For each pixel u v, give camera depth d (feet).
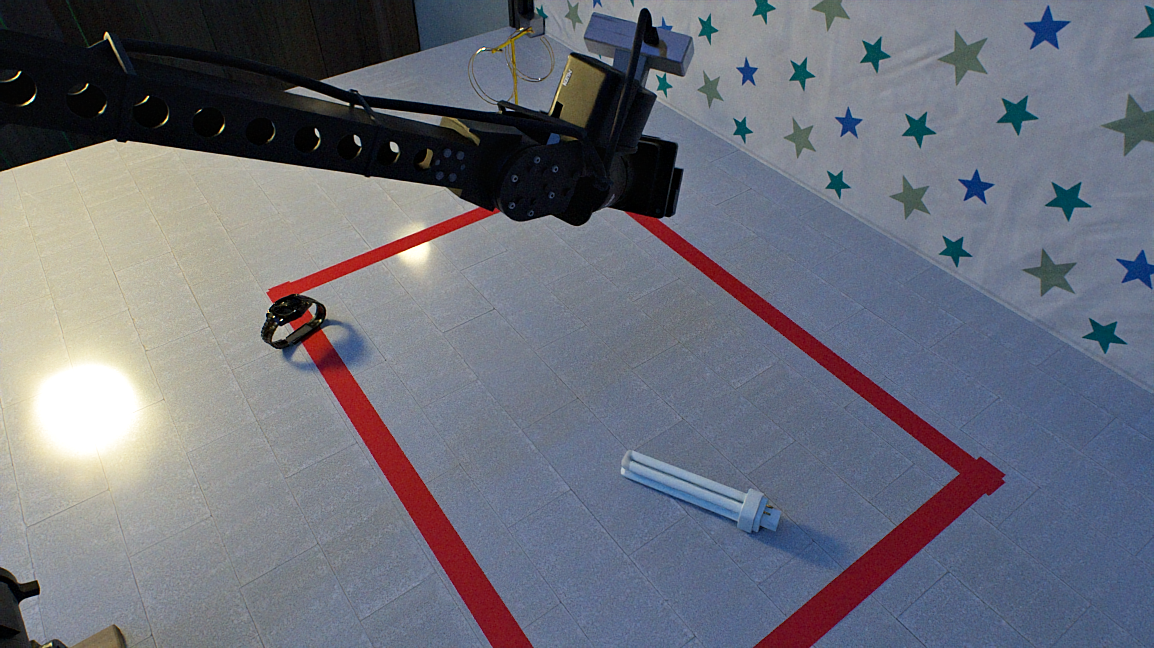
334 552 2.293
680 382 2.784
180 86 1.172
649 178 2.206
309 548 2.303
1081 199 2.645
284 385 2.791
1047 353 2.875
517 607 2.161
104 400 2.746
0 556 2.293
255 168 3.886
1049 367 2.822
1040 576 2.216
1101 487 2.437
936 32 2.827
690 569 2.242
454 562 2.264
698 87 4.045
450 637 2.100
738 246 3.375
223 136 1.259
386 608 2.162
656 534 2.328
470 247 3.387
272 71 1.376
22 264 3.327
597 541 2.312
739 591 2.190
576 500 2.419
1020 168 2.779
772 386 2.766
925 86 2.955
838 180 3.515
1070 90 2.527
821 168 3.570
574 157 1.782
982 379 2.782
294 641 2.095
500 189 1.684
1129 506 2.385
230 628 2.124
